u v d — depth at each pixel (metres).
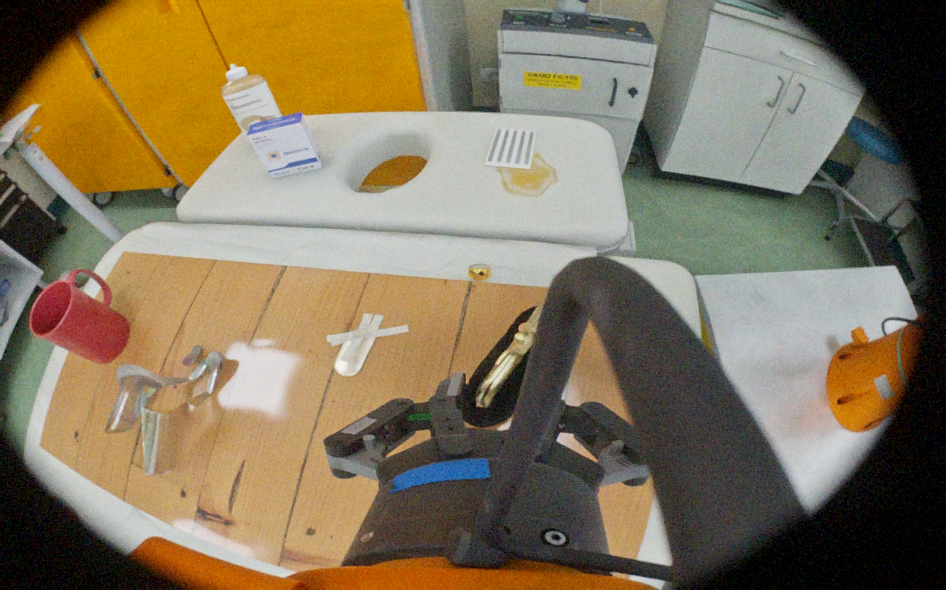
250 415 0.312
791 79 0.750
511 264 0.390
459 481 0.098
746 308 0.414
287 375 0.335
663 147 1.246
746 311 0.411
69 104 0.874
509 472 0.060
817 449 0.284
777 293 0.420
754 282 0.434
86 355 0.320
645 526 0.223
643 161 1.469
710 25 0.691
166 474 0.272
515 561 0.067
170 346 0.359
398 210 0.447
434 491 0.095
